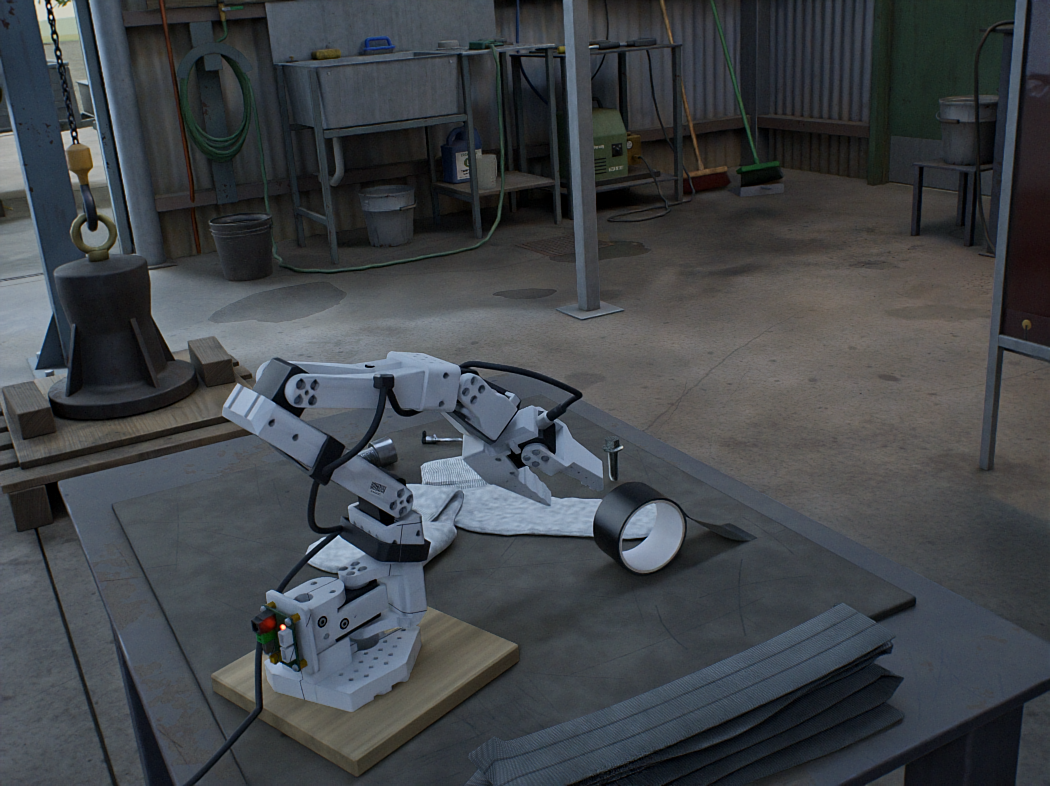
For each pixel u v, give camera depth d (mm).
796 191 5891
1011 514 2300
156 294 4632
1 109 6823
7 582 2306
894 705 760
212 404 2847
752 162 6702
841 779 694
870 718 740
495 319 3939
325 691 759
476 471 858
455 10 5527
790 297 3959
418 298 4288
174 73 4929
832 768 704
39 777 1700
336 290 4495
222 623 905
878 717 741
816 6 6108
